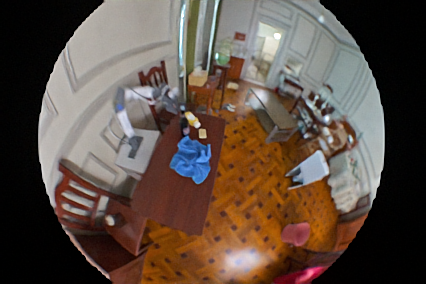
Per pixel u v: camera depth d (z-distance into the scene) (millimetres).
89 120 390
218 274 515
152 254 580
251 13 1495
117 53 410
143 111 1045
